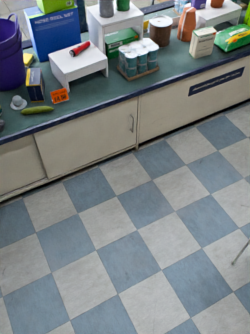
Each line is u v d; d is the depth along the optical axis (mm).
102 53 1994
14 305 1796
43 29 2024
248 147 2478
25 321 1745
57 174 2221
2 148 1848
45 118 1849
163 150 2475
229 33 2202
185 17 2189
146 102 2115
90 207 2173
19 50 1863
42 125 1814
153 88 2029
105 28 1997
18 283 1871
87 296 1819
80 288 1847
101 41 2080
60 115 1863
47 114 1869
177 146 2498
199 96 2349
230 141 2519
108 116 2040
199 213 2132
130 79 2041
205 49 2155
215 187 2257
